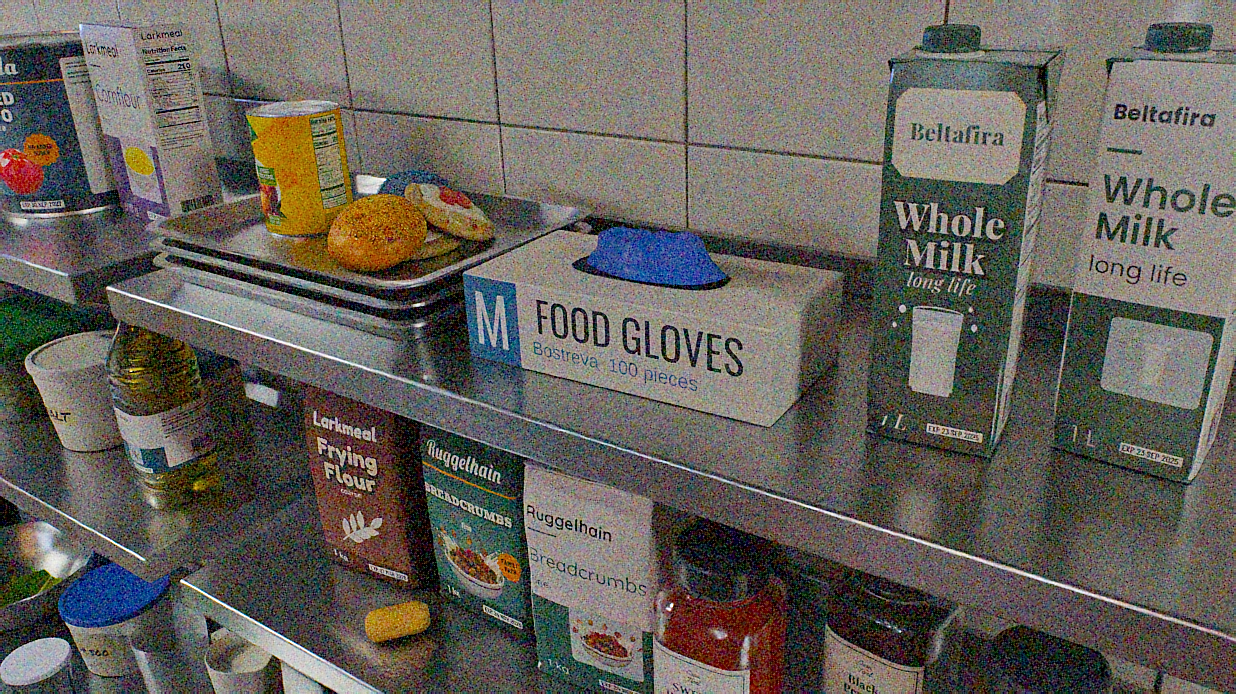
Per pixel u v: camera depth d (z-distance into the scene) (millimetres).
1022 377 607
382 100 991
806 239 771
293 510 1198
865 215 736
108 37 932
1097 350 493
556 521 736
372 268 727
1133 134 451
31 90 994
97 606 1476
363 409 863
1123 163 457
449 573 884
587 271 634
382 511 891
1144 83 442
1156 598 409
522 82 880
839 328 631
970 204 473
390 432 854
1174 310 464
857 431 550
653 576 714
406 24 937
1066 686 531
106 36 935
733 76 759
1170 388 477
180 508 1067
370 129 1016
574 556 738
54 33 1111
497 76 894
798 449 534
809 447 536
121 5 1196
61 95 1007
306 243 811
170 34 921
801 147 746
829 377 617
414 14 927
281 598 915
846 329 688
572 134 869
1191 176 441
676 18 770
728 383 561
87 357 1175
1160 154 446
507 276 632
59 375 1137
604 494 711
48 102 1003
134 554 991
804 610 874
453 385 624
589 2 811
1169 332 469
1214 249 445
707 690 659
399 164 1009
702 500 523
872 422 544
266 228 851
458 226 765
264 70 1082
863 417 566
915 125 473
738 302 575
